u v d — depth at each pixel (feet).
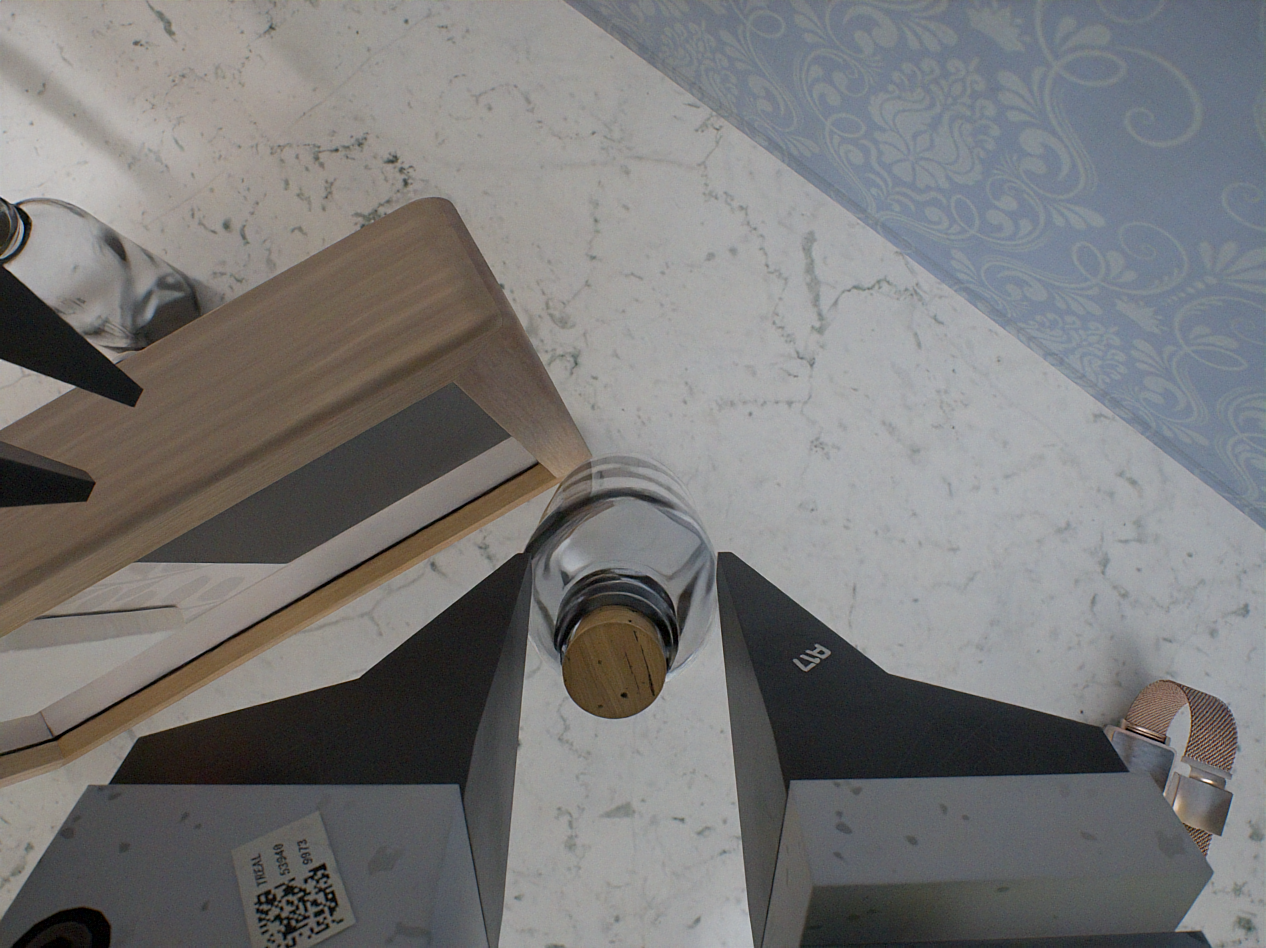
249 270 1.036
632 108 1.059
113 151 1.059
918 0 0.674
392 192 1.048
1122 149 0.658
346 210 1.045
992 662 0.965
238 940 0.212
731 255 1.032
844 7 0.740
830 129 0.915
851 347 1.015
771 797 0.290
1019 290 0.924
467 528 0.940
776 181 1.044
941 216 0.908
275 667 0.972
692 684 0.965
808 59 0.838
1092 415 1.001
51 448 0.399
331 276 0.409
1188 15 0.528
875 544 0.984
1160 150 0.633
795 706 0.302
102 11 1.086
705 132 1.054
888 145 0.867
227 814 0.245
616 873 0.939
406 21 1.078
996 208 0.831
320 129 1.060
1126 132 0.641
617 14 1.017
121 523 0.394
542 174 1.048
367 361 0.402
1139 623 0.969
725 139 1.052
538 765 0.955
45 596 0.415
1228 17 0.511
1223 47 0.529
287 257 1.038
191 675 0.921
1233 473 0.929
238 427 0.399
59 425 0.400
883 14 0.714
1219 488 0.975
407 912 0.220
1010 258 0.885
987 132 0.749
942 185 0.861
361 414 0.422
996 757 0.277
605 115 1.058
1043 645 0.966
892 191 0.933
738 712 0.374
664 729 0.959
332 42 1.076
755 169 1.046
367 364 0.402
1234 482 0.942
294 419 0.399
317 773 0.269
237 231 1.043
